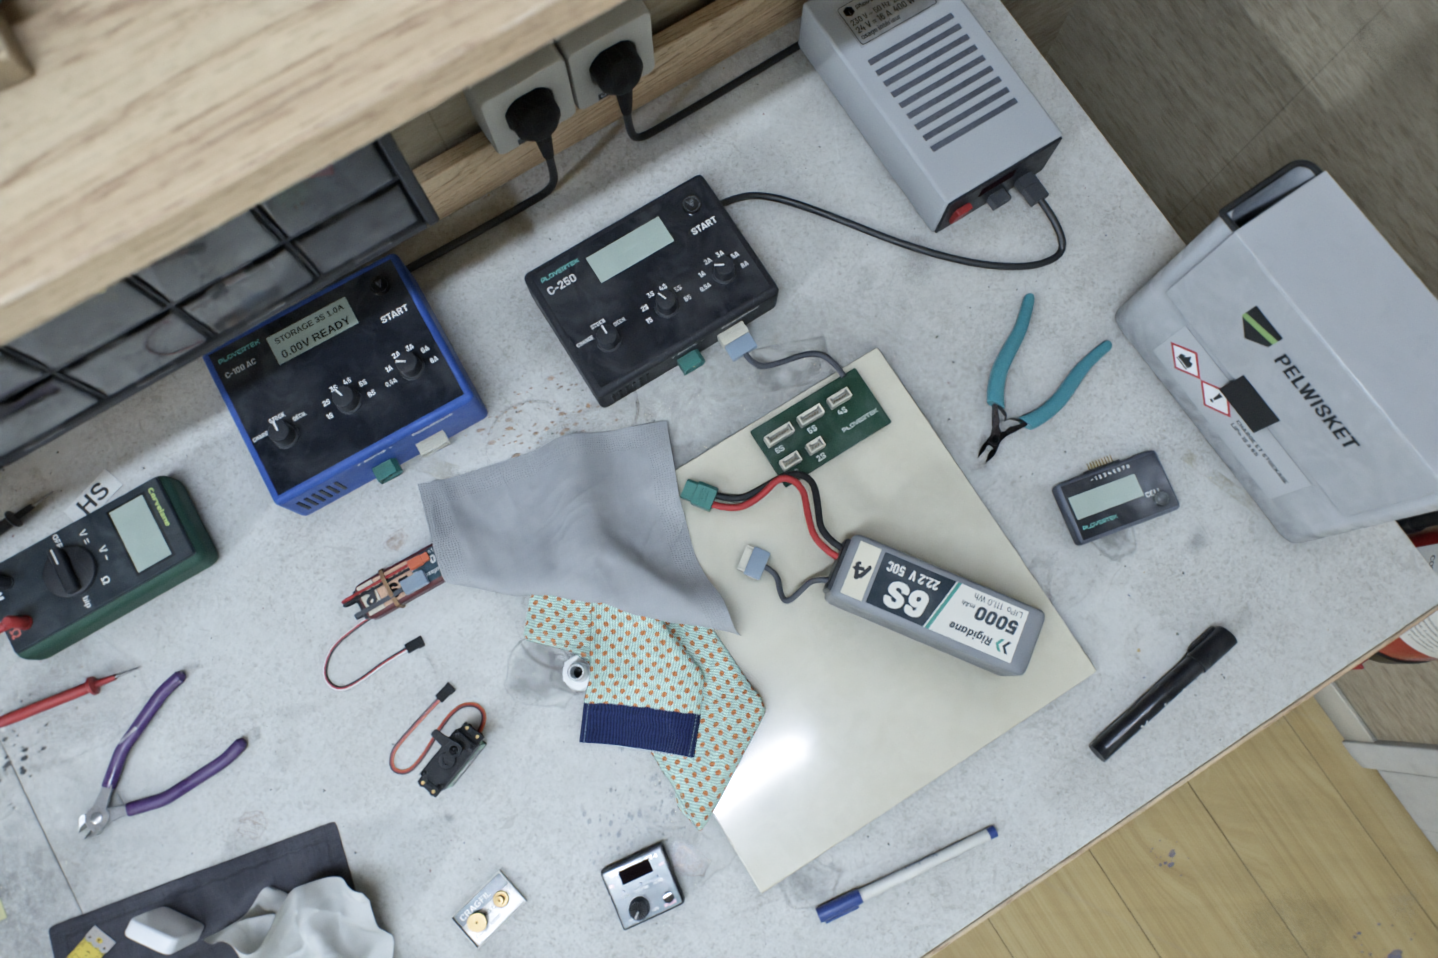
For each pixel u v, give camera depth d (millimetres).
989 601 697
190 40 321
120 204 310
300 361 732
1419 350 596
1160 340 751
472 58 325
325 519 769
